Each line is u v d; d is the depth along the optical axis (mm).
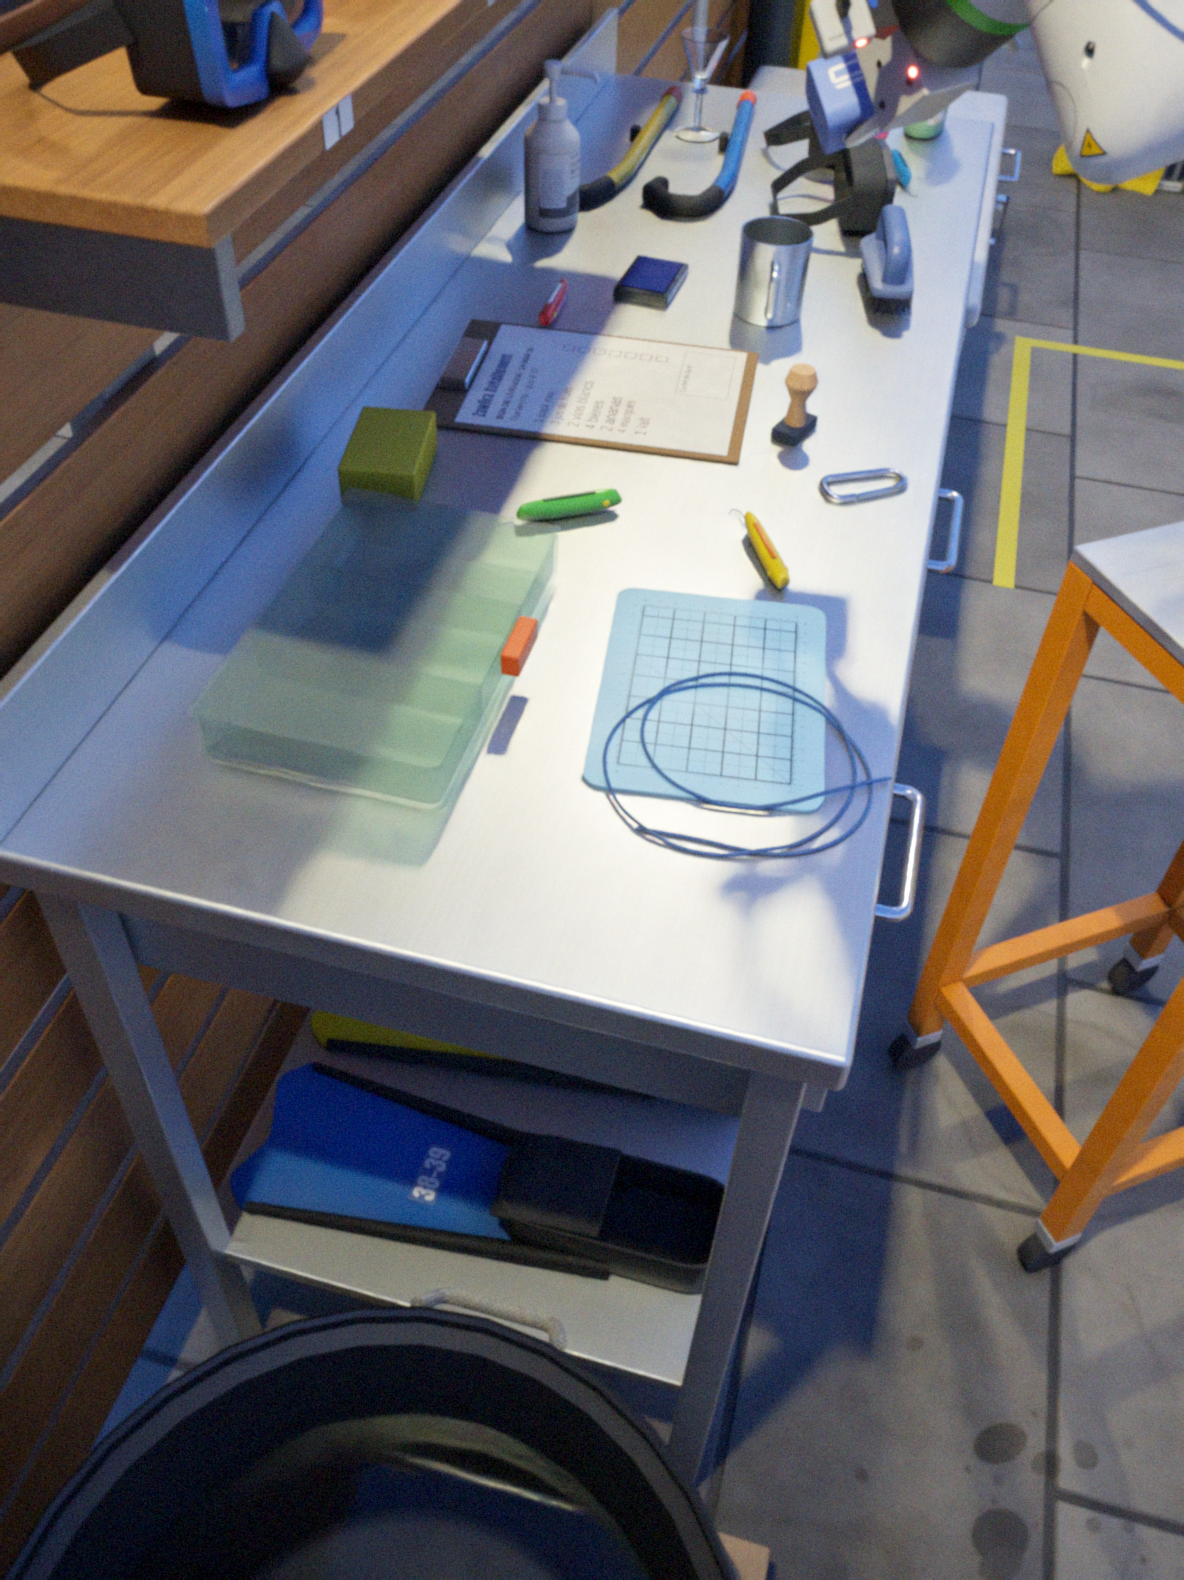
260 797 941
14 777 900
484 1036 986
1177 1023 1259
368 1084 1492
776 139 1803
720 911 882
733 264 1586
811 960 856
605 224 1655
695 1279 1320
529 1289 1347
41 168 665
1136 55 786
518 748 985
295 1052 1535
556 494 1225
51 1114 1115
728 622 1094
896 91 993
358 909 872
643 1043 936
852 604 1123
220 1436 1063
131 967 1032
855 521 1211
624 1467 1028
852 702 1035
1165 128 802
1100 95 803
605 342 1427
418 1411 1136
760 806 944
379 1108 1478
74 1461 1303
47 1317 1185
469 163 1546
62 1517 963
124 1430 989
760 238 1477
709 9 2858
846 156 1647
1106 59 794
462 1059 1516
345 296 1343
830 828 939
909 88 980
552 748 987
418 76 1405
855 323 1489
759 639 1080
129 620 1002
